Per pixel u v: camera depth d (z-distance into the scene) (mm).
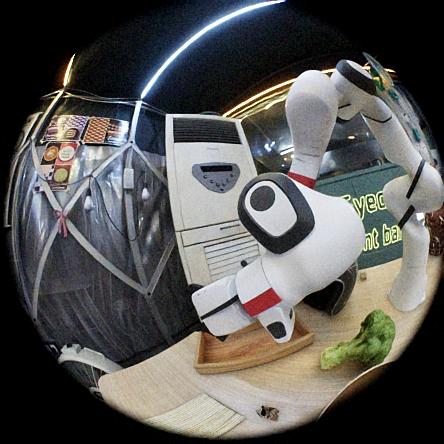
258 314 133
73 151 434
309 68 706
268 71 950
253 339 279
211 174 763
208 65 746
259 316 132
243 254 792
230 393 103
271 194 140
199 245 688
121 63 320
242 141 907
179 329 1135
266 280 134
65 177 406
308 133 182
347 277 236
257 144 2315
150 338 914
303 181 229
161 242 2304
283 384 101
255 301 133
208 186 745
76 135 425
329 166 2449
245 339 286
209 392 107
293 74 877
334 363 83
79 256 1072
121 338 780
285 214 126
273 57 691
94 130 558
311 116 150
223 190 778
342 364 76
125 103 723
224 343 281
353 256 93
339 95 130
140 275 715
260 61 764
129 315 1327
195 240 684
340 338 156
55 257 704
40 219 536
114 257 1550
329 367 87
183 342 300
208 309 190
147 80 696
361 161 1882
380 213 652
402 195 122
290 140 2237
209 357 226
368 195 721
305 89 126
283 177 146
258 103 1255
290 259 127
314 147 197
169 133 699
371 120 128
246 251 795
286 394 69
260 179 155
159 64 581
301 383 85
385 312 111
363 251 774
